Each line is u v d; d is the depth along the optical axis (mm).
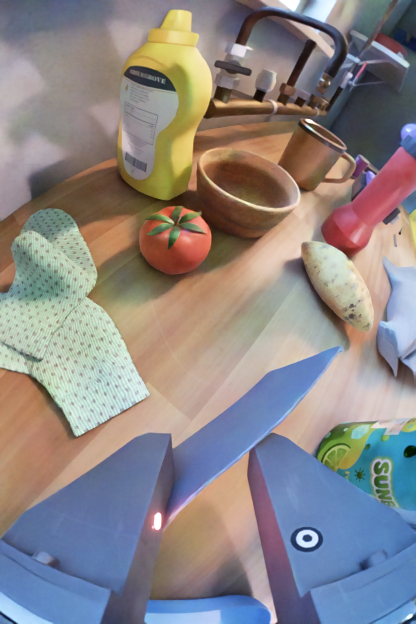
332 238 258
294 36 191
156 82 109
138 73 105
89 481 51
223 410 155
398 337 181
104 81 134
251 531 118
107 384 137
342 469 119
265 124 424
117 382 139
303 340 197
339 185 376
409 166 138
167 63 93
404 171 146
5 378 118
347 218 232
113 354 146
